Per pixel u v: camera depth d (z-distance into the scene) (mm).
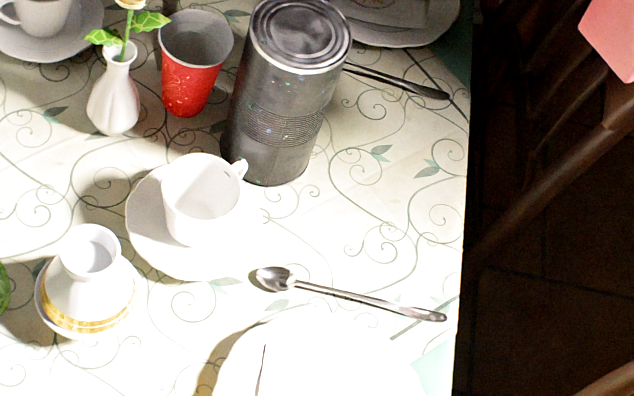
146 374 1023
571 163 1290
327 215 1165
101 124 1133
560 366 2000
